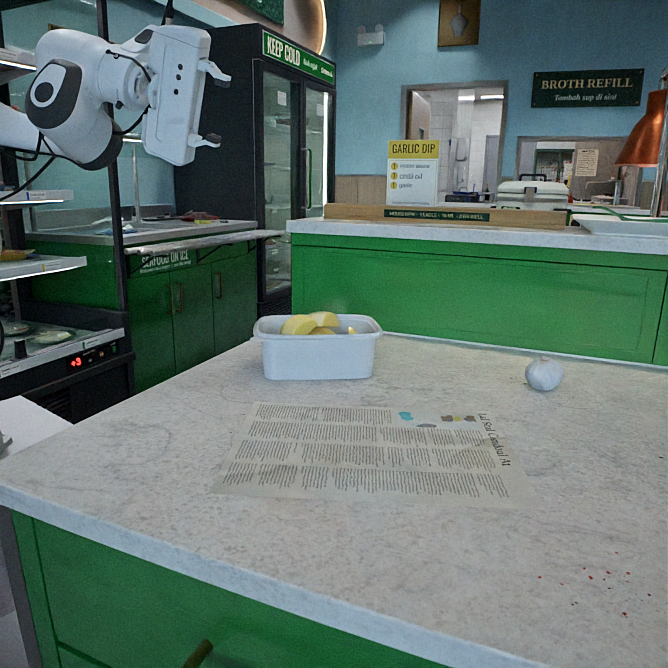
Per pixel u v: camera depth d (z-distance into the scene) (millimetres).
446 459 544
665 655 310
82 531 449
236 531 426
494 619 340
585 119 4901
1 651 956
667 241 780
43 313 2411
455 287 934
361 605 352
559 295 869
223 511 452
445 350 906
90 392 2116
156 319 2586
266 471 515
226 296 3118
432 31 5236
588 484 500
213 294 2997
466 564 392
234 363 825
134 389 2338
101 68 782
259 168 3264
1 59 1898
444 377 778
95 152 871
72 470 511
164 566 418
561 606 351
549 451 563
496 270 899
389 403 683
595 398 707
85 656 529
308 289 1049
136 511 449
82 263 2201
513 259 892
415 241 942
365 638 369
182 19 3438
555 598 358
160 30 744
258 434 591
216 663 441
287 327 766
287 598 373
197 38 740
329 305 1039
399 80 5479
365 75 5602
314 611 366
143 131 850
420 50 5325
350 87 5696
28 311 2449
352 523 439
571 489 491
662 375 797
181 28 738
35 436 897
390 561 395
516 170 5246
